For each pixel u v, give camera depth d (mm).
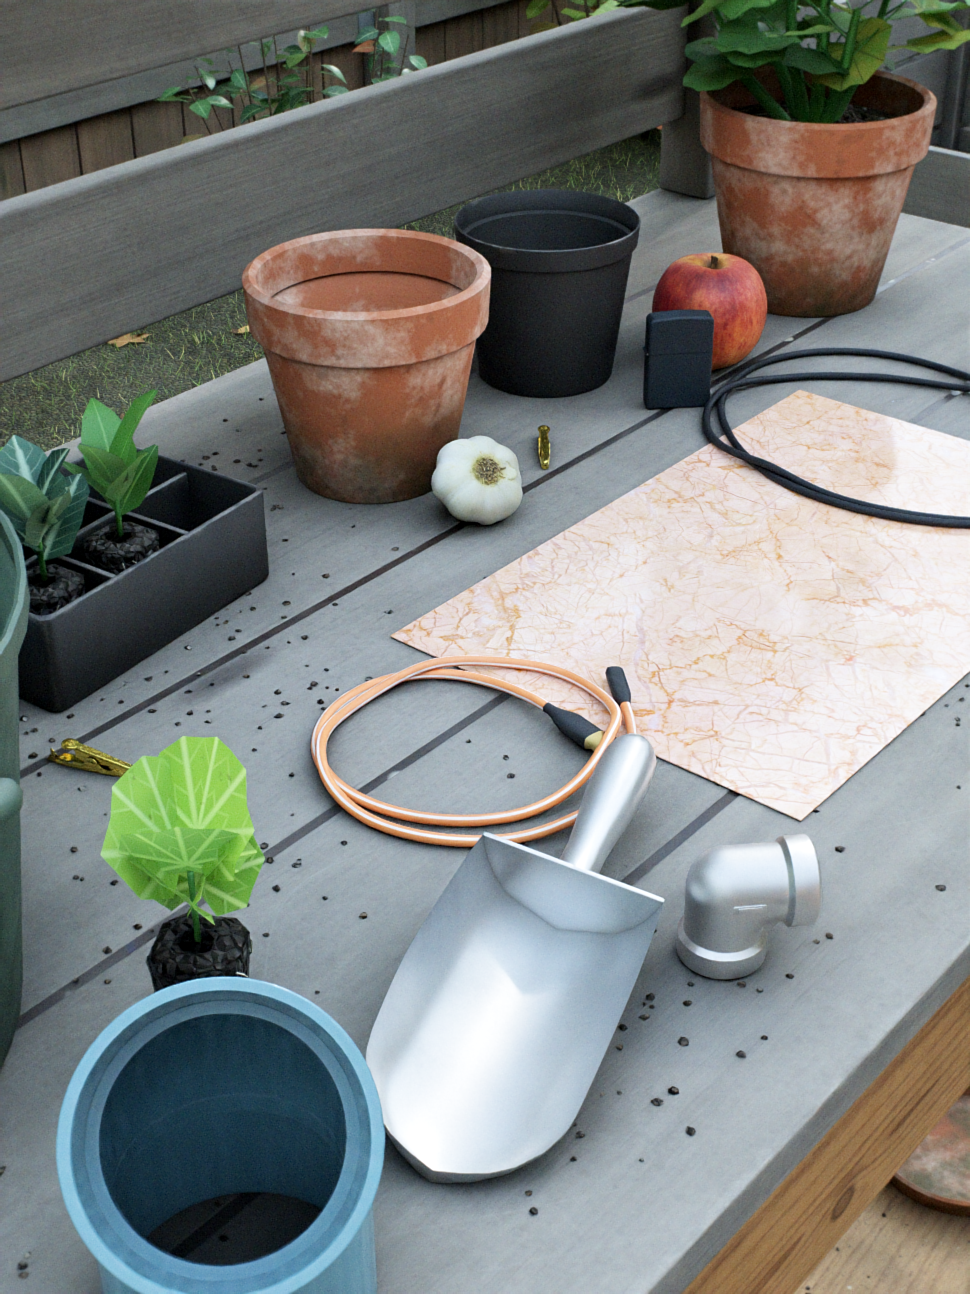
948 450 1046
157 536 868
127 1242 496
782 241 1185
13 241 962
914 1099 813
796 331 1198
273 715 826
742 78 1127
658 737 807
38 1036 655
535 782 782
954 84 3370
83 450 832
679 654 865
